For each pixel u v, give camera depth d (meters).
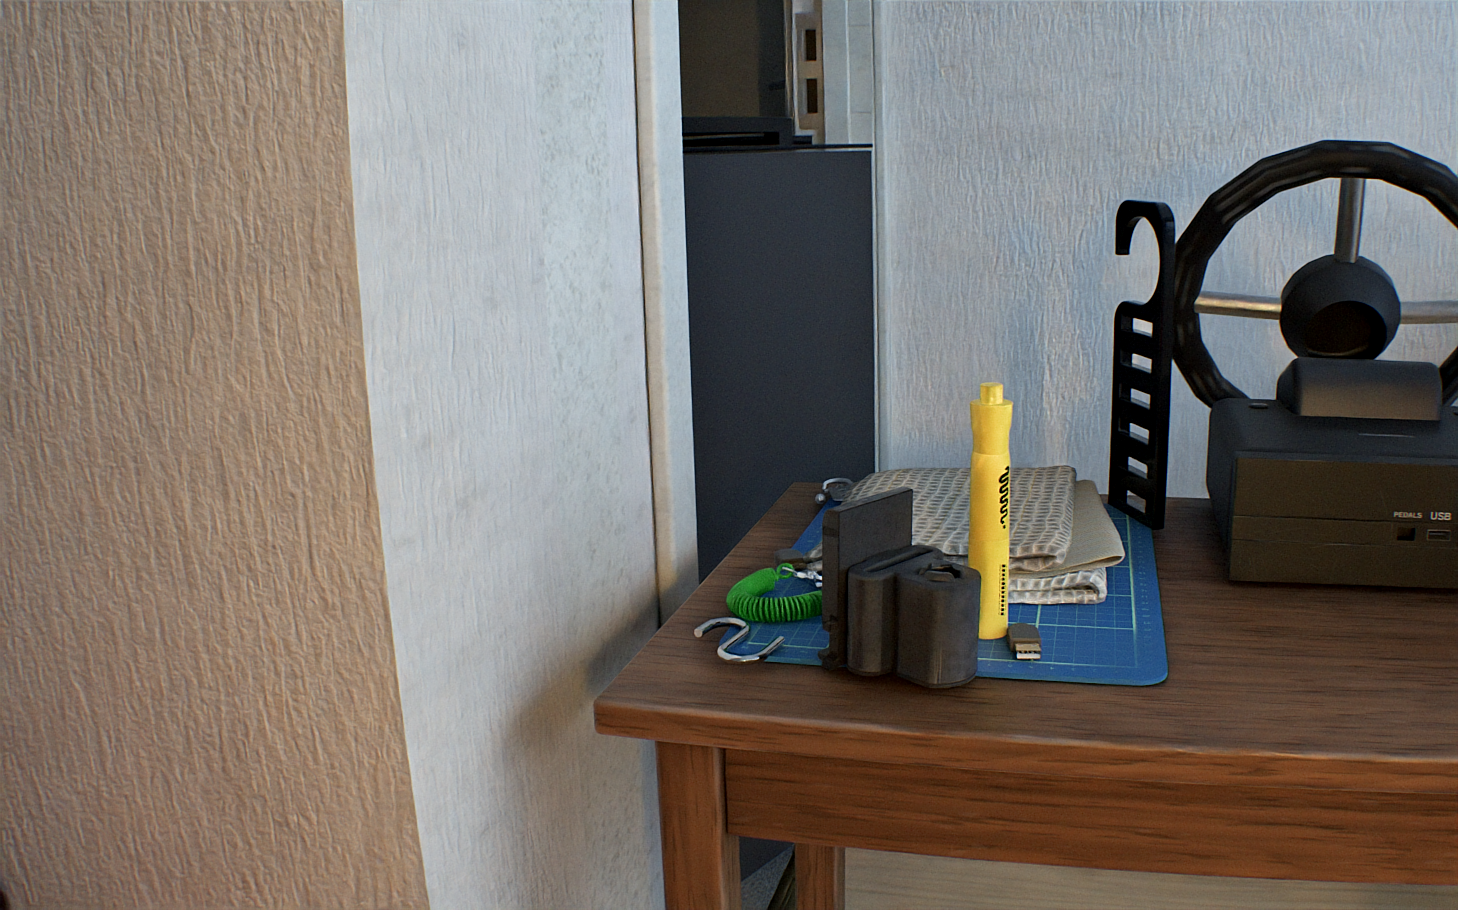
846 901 1.472
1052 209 1.568
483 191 0.581
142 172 0.500
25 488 0.560
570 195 0.679
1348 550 0.664
